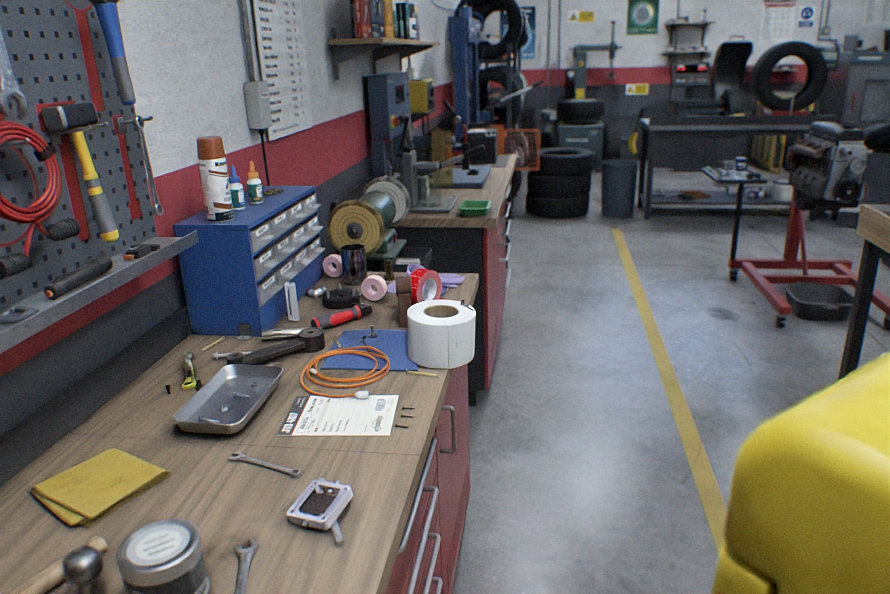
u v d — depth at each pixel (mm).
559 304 4281
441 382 1398
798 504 460
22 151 1112
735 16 8769
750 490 491
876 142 5903
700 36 8915
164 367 1503
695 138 6023
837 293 4089
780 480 468
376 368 1463
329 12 2762
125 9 1428
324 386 1396
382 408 1300
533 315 4117
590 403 3078
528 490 2483
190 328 1676
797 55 5841
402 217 2632
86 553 830
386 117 3289
